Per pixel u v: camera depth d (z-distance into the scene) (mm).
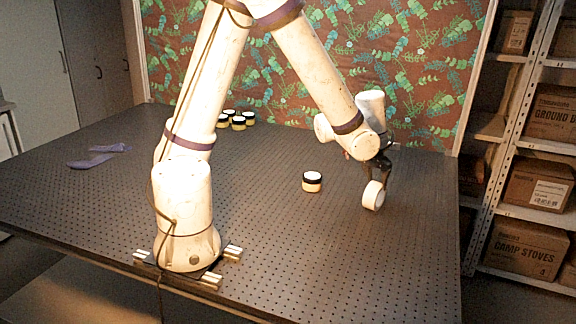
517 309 2246
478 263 2440
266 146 1991
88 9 2934
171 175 1025
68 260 2148
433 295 1112
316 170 1774
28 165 1722
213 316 1840
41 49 2630
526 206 2246
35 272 2379
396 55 1889
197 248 1106
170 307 1879
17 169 1687
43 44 2635
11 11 2404
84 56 2986
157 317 1824
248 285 1122
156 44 2373
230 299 1073
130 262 1191
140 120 2255
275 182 1662
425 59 1849
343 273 1180
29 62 2573
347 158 1881
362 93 1362
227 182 1648
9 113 2458
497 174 2147
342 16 1909
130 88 3498
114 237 1296
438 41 1797
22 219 1367
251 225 1381
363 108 1324
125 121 2233
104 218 1389
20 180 1605
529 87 1923
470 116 2364
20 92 2559
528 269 2322
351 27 1914
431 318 1038
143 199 1508
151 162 1789
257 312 1054
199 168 1066
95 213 1414
